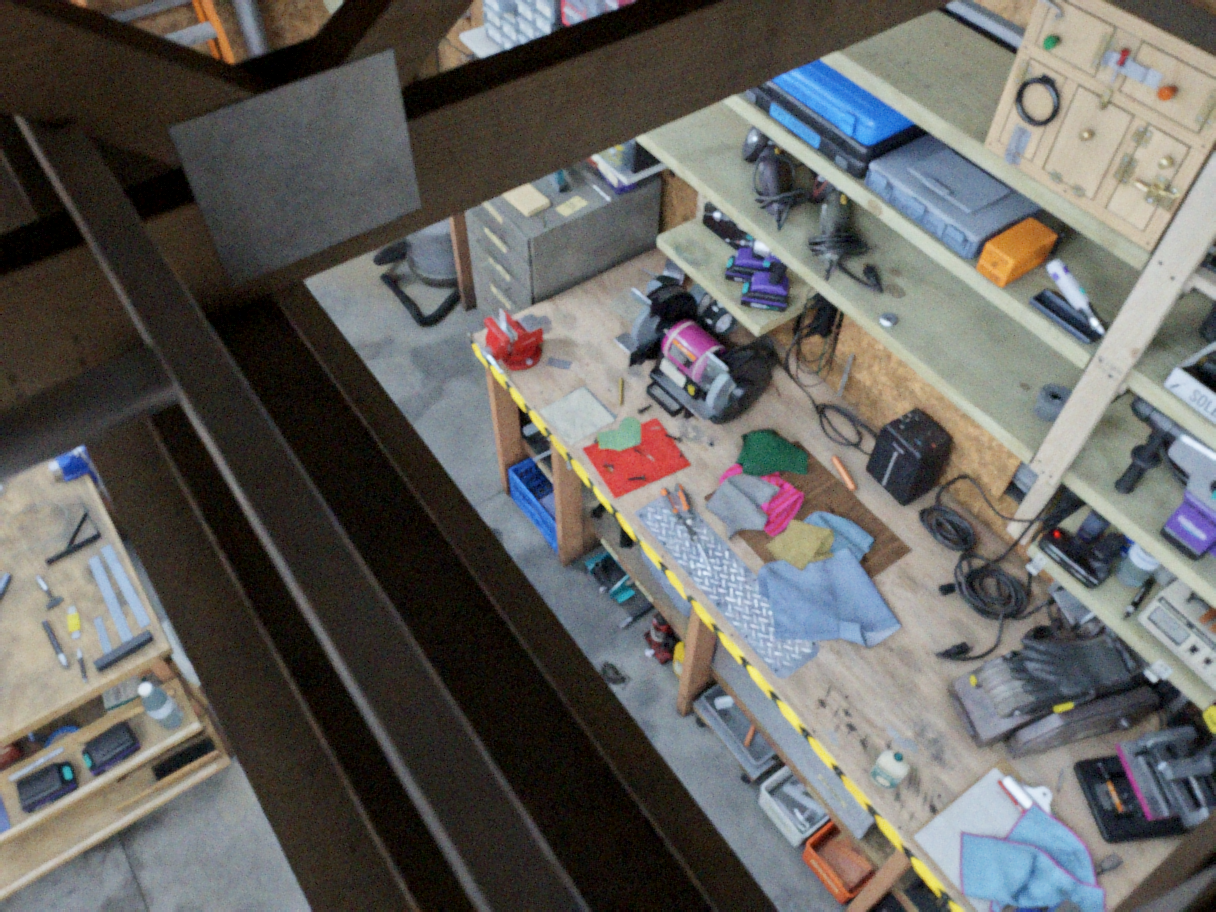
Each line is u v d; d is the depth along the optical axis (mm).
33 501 2859
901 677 2470
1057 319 1838
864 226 2465
